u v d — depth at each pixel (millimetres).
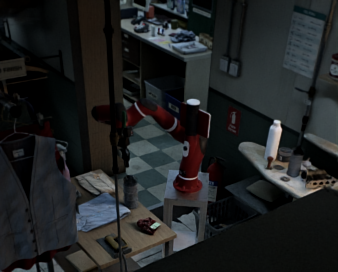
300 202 900
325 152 3187
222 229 3827
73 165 4671
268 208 3425
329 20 2889
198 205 3190
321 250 791
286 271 744
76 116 4178
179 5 7771
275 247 789
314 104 3282
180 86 5719
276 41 3335
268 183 3524
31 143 1854
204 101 5448
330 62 3058
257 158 3348
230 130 4074
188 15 7167
